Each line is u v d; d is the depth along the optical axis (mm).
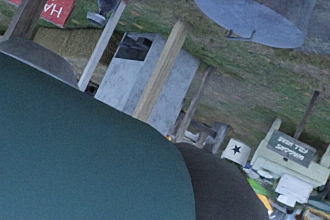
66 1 4503
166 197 53
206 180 60
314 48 3708
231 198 60
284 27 1973
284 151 4507
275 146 4514
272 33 2033
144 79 5020
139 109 4279
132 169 51
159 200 52
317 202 8904
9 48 2522
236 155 8770
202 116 8188
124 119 57
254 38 2125
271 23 1973
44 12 4515
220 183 61
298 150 4507
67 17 4616
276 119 6150
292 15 1943
